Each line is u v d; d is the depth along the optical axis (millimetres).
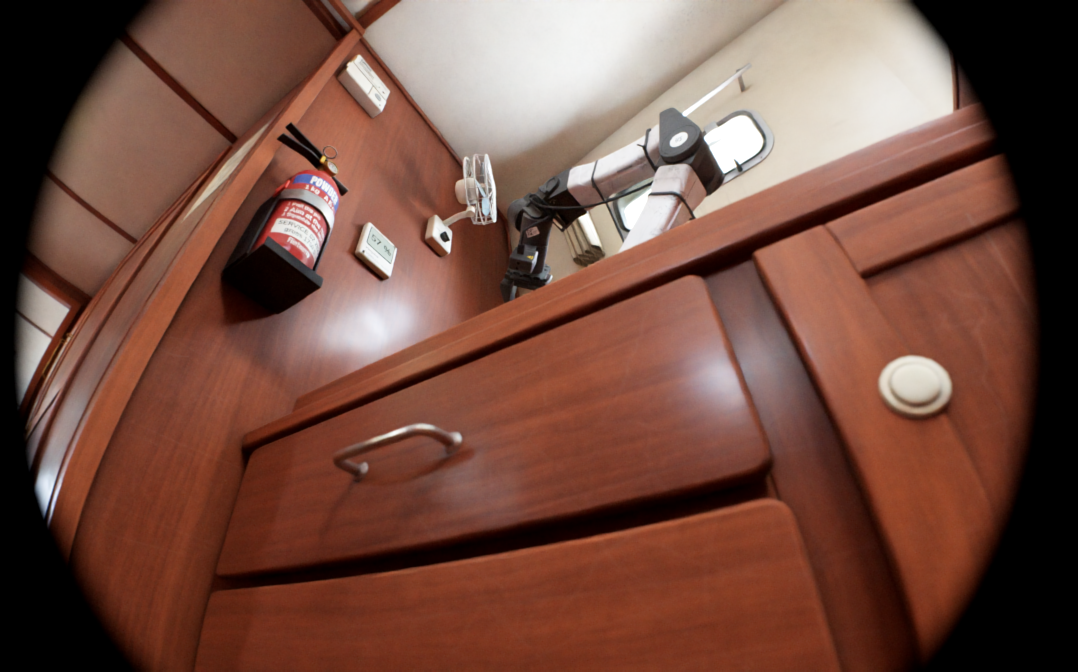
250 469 476
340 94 989
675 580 210
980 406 180
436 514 308
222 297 574
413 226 1081
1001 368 181
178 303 483
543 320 364
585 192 758
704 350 269
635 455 256
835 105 945
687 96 1254
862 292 236
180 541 427
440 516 305
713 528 214
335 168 762
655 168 685
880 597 175
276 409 593
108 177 1406
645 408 269
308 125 852
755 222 304
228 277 579
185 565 421
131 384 410
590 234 1212
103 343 687
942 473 174
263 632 332
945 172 254
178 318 509
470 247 1328
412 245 1047
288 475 430
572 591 232
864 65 914
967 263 214
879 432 197
